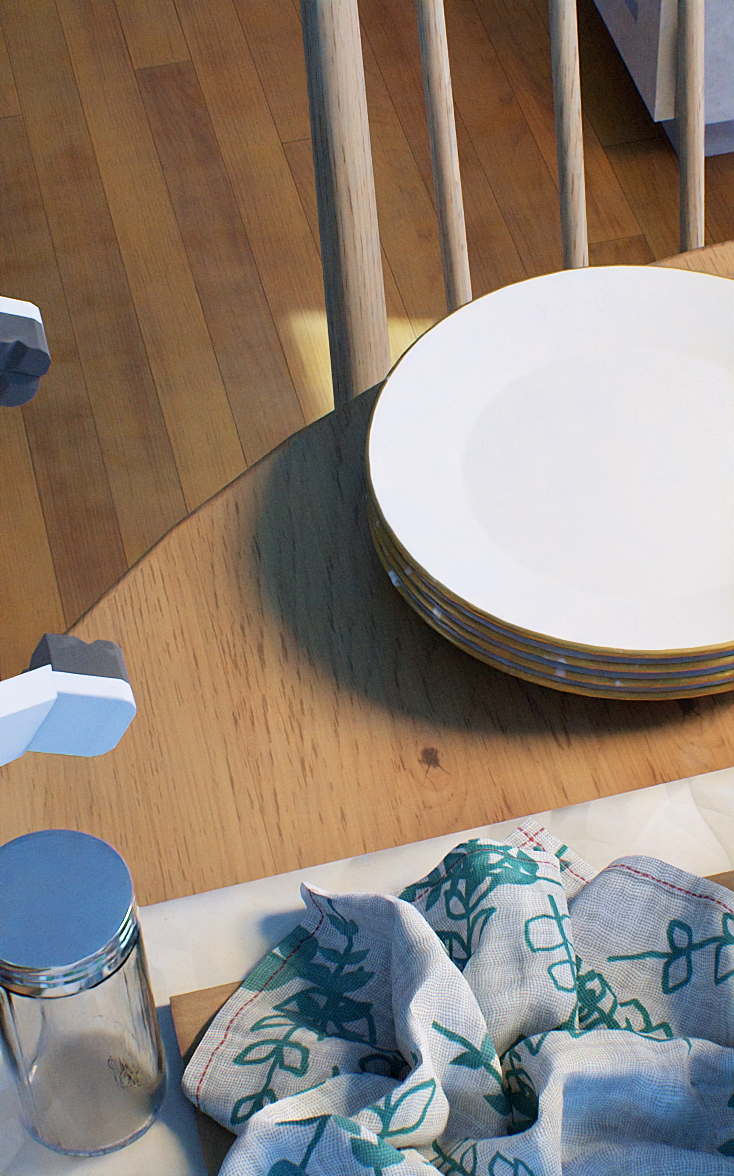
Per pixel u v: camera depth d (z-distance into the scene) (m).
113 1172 0.813
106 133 2.419
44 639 0.483
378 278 1.311
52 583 2.040
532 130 2.401
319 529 1.026
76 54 2.503
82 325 2.242
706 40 2.165
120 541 2.068
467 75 2.460
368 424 1.002
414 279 2.267
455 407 1.020
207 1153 0.811
